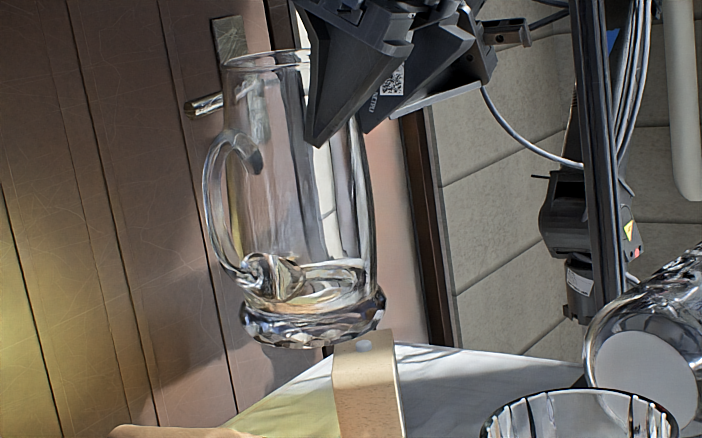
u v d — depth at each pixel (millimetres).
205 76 966
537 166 1529
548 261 1573
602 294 752
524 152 1492
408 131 1285
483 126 1389
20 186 803
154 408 929
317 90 493
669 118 1483
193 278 963
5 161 789
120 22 879
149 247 916
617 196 736
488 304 1419
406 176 1304
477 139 1376
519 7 1462
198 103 877
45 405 830
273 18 1037
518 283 1492
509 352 1477
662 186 1522
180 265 949
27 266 809
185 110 883
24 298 810
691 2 1304
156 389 927
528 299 1521
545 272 1566
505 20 627
